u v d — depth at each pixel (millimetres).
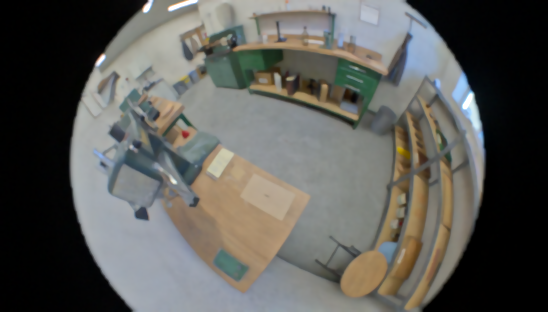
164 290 89
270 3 661
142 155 115
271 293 335
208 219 381
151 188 113
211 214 389
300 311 244
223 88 2251
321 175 1189
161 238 261
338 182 1135
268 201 394
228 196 415
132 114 173
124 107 333
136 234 164
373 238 826
